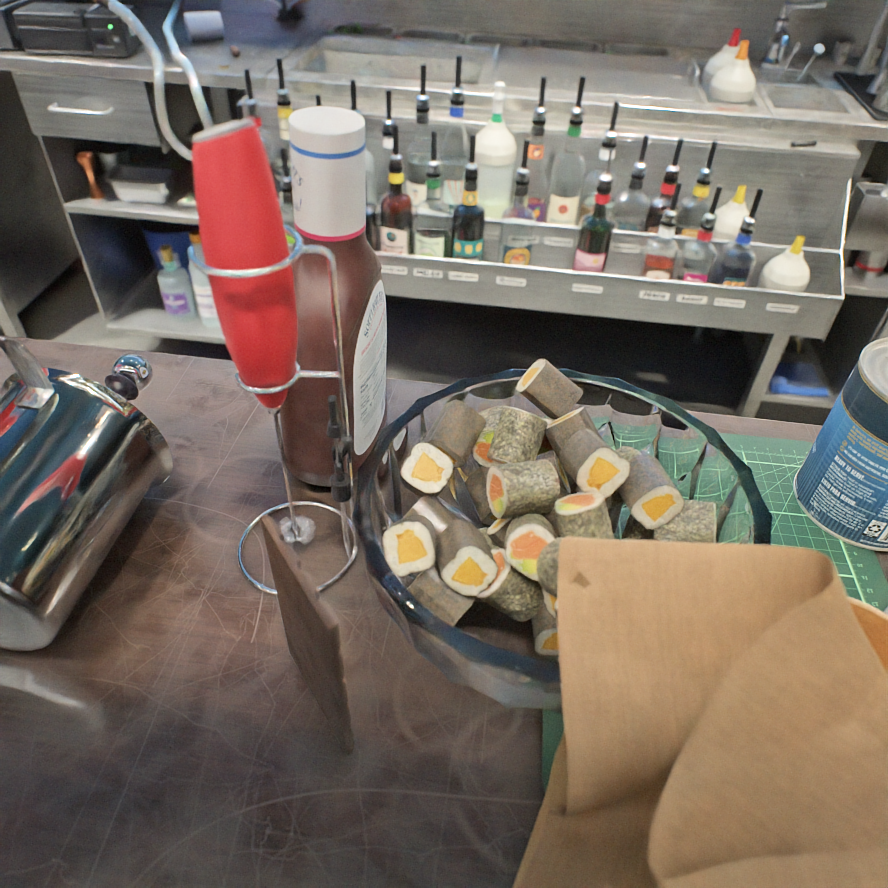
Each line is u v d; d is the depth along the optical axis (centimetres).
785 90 164.9
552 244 158.0
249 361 33.6
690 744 27.5
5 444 37.5
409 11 191.0
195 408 55.8
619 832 32.6
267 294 31.3
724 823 26.6
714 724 27.8
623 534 43.6
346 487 40.0
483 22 190.4
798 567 29.2
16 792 34.5
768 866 24.3
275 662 40.0
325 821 34.0
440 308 254.1
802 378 203.5
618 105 140.8
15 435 37.9
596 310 157.0
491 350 236.3
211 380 58.4
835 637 28.1
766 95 158.2
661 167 153.3
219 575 44.3
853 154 146.4
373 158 160.4
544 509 39.8
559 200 152.7
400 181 147.2
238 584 43.8
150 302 221.7
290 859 32.8
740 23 182.8
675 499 38.6
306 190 37.8
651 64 170.9
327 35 182.4
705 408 217.8
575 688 30.6
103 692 38.4
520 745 37.1
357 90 155.1
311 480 48.2
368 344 43.7
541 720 38.1
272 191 29.4
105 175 184.8
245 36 179.1
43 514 36.4
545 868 31.3
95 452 39.7
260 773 35.6
